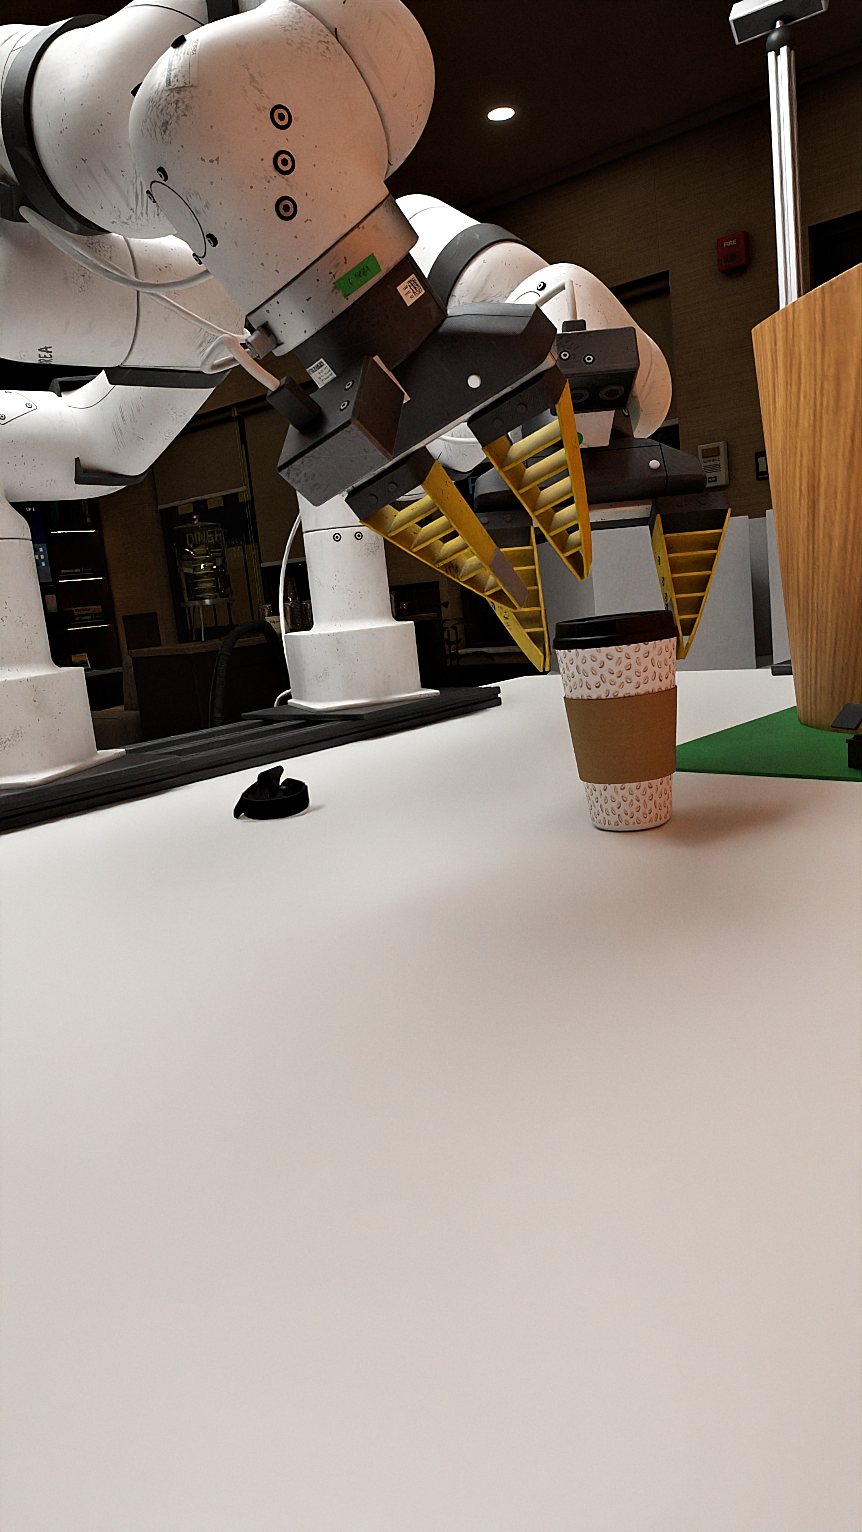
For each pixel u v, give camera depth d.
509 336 0.417
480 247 0.667
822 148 3.971
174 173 0.387
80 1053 0.330
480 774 0.736
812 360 0.683
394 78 0.397
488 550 0.508
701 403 4.470
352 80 0.389
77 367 7.278
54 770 0.753
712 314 4.366
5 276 0.555
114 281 0.528
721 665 2.054
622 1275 0.200
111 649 7.690
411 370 0.435
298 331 0.417
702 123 4.221
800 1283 0.193
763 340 0.729
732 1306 0.189
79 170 0.447
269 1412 0.176
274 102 0.379
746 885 0.428
